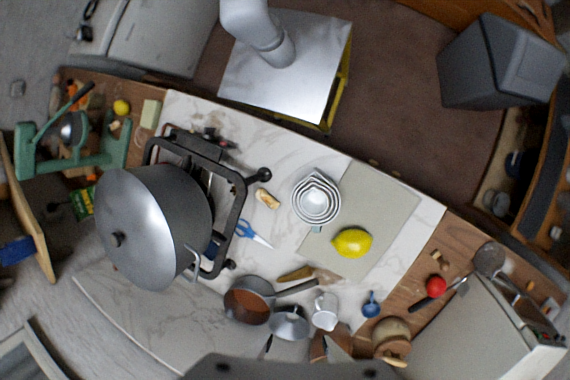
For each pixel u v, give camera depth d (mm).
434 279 480
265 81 620
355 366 78
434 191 1235
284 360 552
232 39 1342
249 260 655
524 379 143
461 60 735
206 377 64
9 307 221
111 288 521
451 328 426
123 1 606
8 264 256
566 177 473
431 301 501
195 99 583
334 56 551
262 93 631
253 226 624
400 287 550
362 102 1242
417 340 535
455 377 293
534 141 747
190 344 492
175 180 418
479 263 438
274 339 620
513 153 877
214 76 1443
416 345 523
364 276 568
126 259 391
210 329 569
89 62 1004
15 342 165
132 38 813
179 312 577
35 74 637
